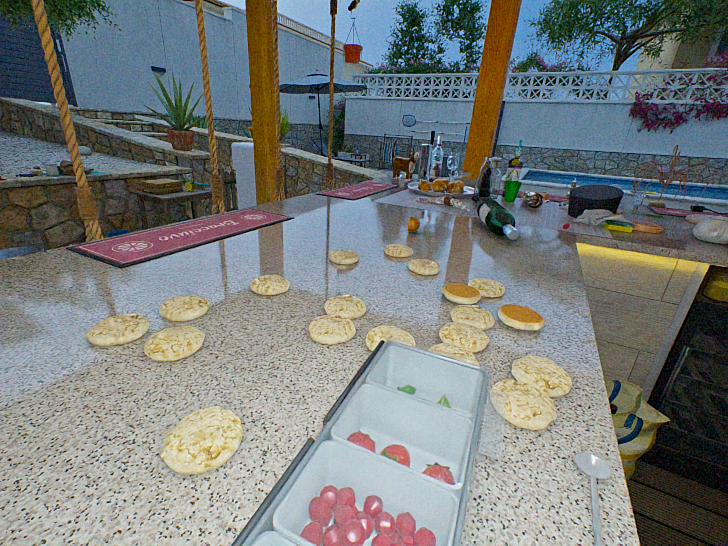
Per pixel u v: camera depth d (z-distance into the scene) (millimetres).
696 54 10998
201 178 4095
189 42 8904
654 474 1485
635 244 1263
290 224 1230
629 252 1303
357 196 1777
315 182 5161
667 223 1607
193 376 484
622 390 1396
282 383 480
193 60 9091
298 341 574
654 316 1329
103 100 7539
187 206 4006
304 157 5089
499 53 1994
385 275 854
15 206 2727
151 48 8156
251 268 845
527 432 428
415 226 1199
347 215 1405
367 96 11564
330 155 2256
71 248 887
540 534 321
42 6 927
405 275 861
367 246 1054
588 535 323
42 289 689
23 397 435
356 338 592
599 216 1478
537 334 640
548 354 584
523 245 1159
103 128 4537
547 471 380
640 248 1260
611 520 337
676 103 8289
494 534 318
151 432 396
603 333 1424
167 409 428
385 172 10936
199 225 1136
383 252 1011
